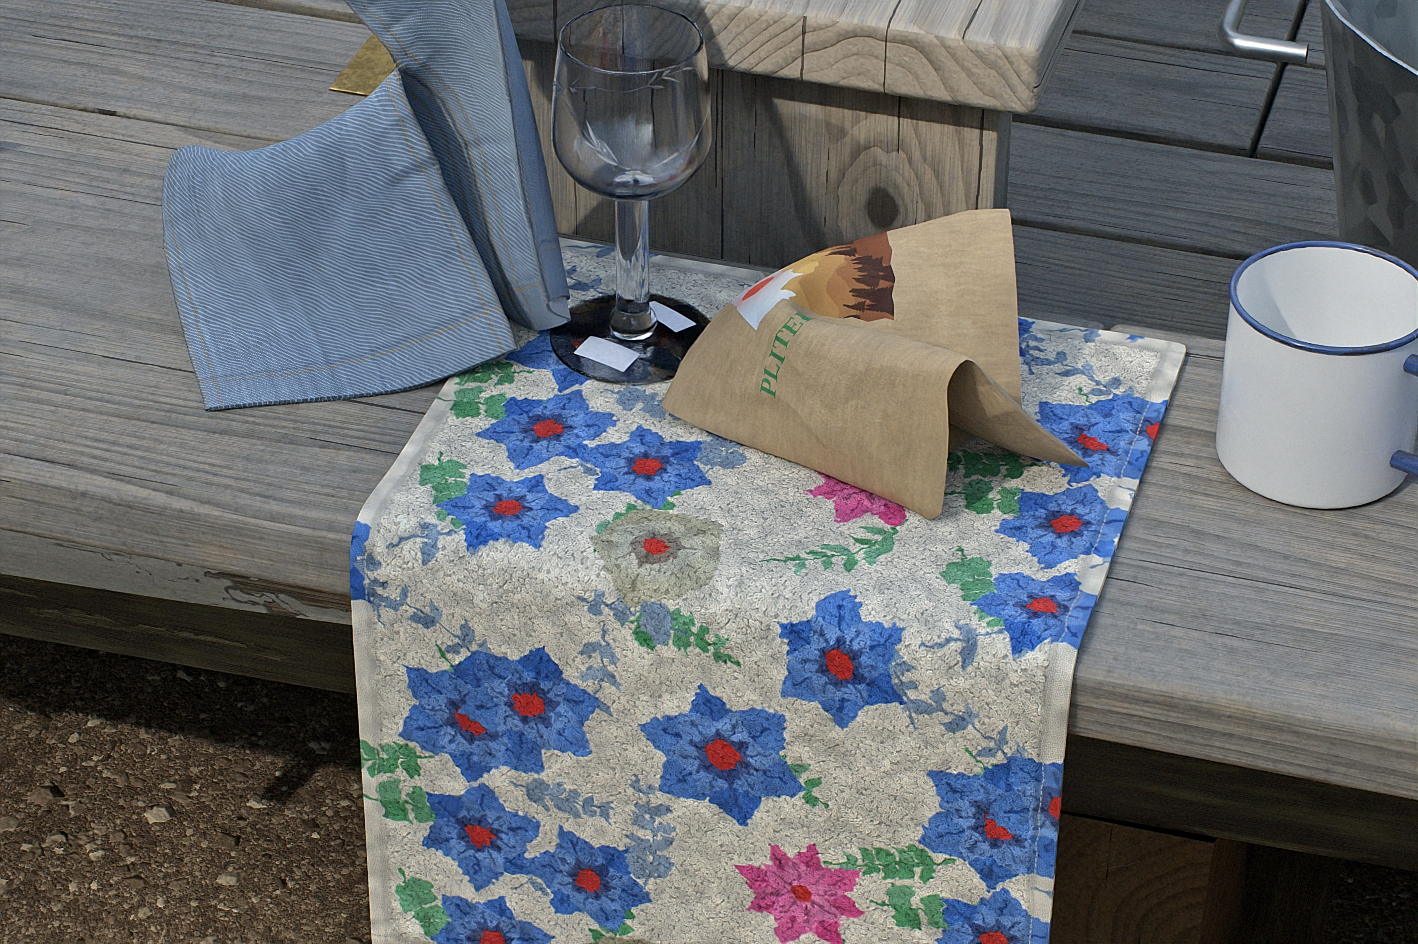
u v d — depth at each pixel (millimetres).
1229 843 2080
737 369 1469
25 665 2528
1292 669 1374
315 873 2352
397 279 1530
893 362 1418
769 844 1459
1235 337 1442
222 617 1832
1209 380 1534
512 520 1439
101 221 1633
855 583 1405
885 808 1430
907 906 1456
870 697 1401
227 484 1468
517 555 1425
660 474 1469
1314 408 1427
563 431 1493
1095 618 1399
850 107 1588
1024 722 1387
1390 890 2345
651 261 1601
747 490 1460
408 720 1478
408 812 1507
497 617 1434
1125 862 1990
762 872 1468
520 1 1577
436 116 1535
